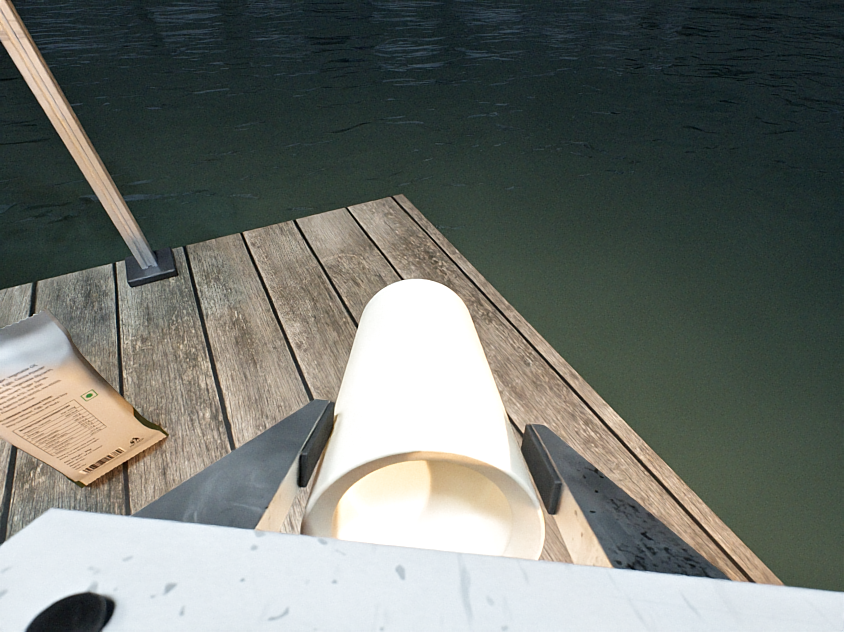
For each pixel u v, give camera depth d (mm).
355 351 185
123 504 349
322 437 120
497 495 138
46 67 381
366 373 150
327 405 132
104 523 51
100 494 354
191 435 396
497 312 540
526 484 110
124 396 422
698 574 78
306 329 500
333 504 114
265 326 500
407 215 694
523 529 119
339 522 129
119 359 454
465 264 608
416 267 597
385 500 145
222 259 585
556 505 107
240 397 428
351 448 111
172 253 575
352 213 689
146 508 77
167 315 504
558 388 459
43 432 285
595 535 85
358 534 138
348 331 502
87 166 439
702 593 51
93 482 360
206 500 82
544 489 111
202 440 393
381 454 103
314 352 476
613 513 93
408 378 135
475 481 143
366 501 145
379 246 628
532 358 488
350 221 672
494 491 141
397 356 152
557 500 106
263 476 91
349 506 140
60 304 507
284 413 418
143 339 475
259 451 101
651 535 87
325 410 128
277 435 109
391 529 149
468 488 144
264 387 439
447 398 125
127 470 369
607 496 100
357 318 518
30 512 341
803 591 54
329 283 562
